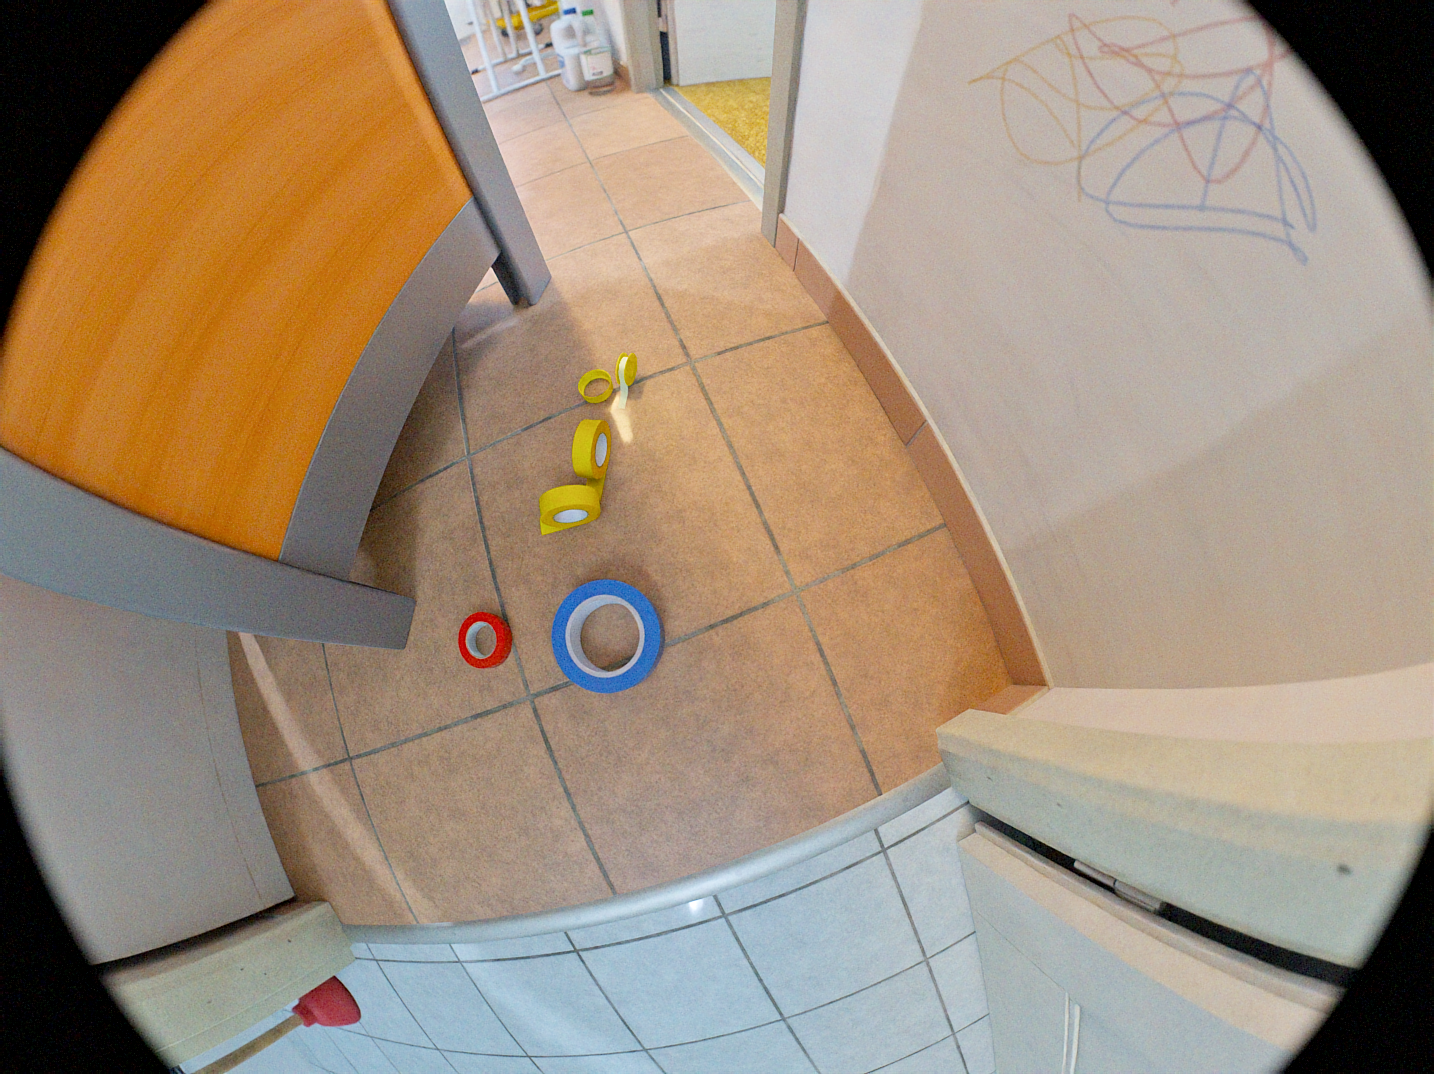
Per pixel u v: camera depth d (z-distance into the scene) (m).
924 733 0.461
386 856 0.413
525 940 0.397
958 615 0.491
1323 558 0.092
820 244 0.509
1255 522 0.141
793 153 0.439
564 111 0.787
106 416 0.076
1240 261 0.090
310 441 0.293
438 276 0.390
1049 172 0.179
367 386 0.347
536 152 0.727
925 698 0.470
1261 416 0.119
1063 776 0.241
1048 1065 0.182
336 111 0.150
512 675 0.476
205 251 0.113
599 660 0.481
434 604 0.494
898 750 0.457
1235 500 0.154
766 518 0.517
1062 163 0.164
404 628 0.474
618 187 0.671
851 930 0.405
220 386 0.178
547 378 0.564
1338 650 0.080
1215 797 0.109
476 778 0.447
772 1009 0.376
